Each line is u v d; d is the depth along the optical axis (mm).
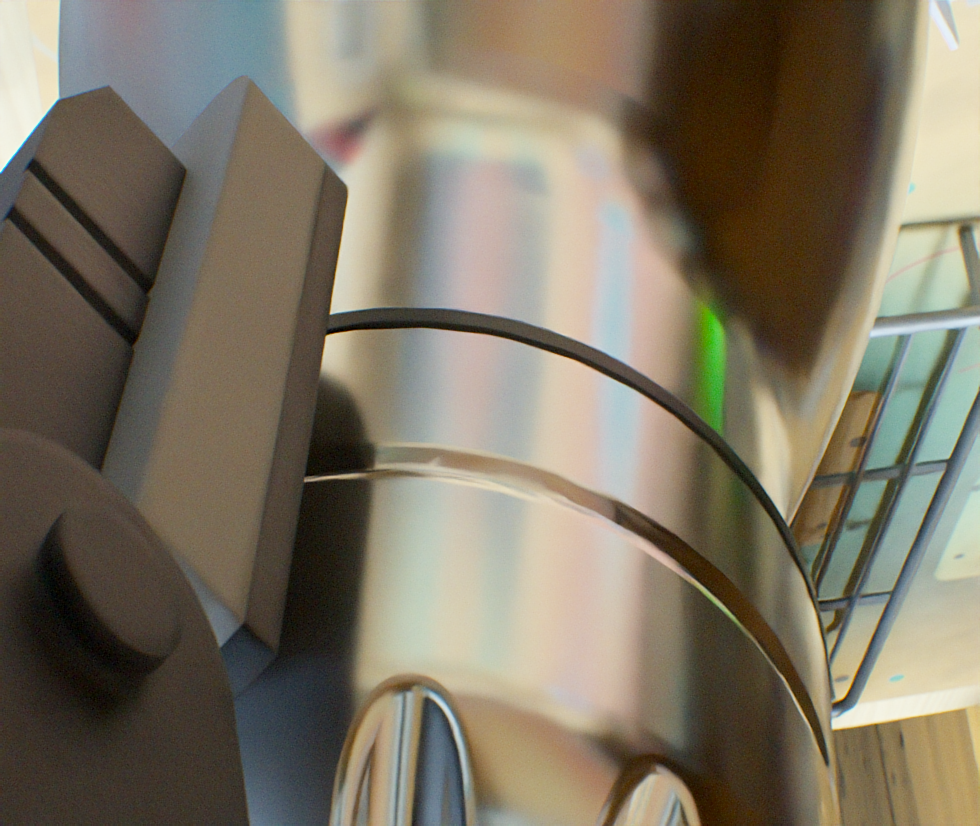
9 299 88
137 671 70
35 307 89
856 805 2069
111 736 68
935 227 789
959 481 952
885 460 925
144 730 70
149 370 89
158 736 70
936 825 1371
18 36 629
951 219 786
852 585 1018
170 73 142
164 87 142
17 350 86
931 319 762
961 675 1129
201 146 107
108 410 89
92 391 89
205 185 101
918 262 806
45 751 65
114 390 90
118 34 149
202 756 71
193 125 112
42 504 72
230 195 99
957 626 1077
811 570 998
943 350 860
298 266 100
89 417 88
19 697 66
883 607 1044
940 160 756
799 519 955
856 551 990
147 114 143
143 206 101
